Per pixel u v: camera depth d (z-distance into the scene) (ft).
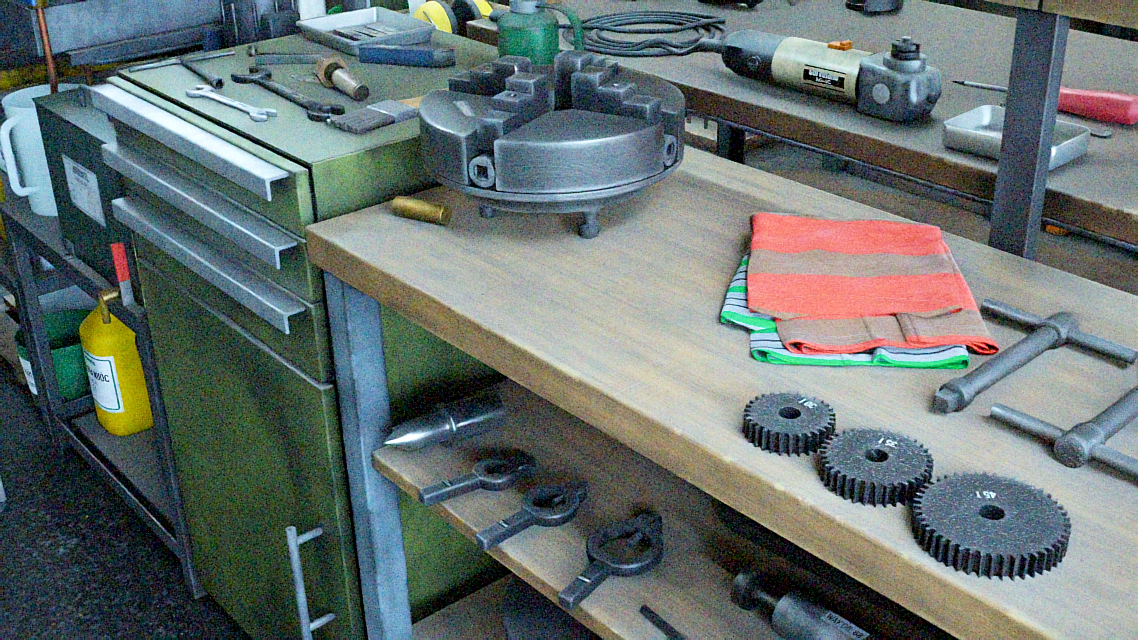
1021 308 3.520
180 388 5.721
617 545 3.957
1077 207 3.826
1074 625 2.348
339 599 5.037
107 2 6.389
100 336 7.333
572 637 4.489
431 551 5.172
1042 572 2.477
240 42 5.973
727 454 2.895
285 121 4.635
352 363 4.287
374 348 4.323
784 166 12.206
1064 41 3.624
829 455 2.785
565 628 4.533
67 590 6.682
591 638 4.524
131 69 5.260
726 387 3.167
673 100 4.003
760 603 3.694
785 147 12.694
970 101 4.676
